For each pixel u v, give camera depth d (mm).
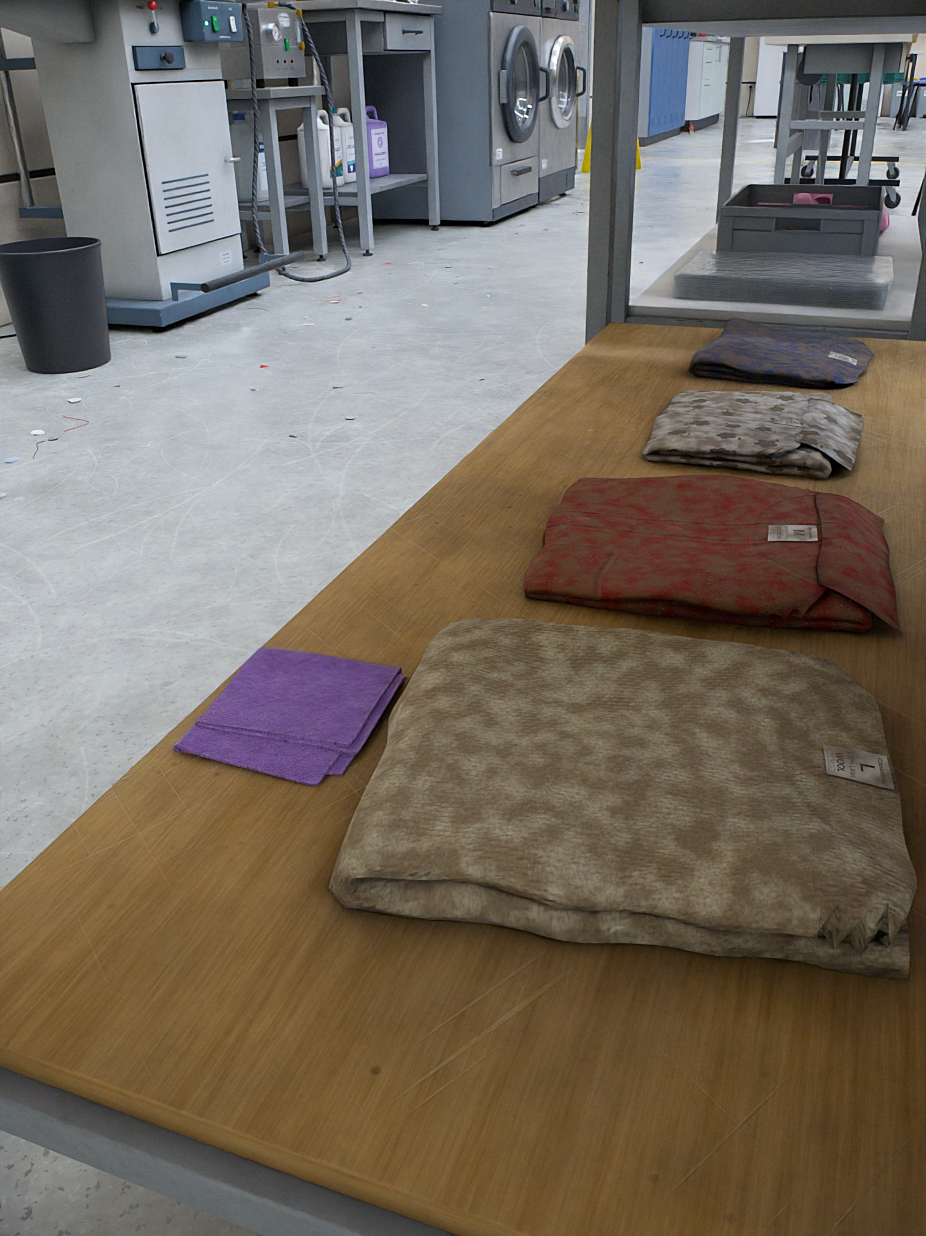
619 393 1478
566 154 5598
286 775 694
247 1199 458
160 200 2916
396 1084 484
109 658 1322
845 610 847
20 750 1146
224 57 3478
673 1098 473
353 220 5066
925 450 1238
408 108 4587
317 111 4037
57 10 2575
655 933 546
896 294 2051
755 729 652
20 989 539
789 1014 513
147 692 1248
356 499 1786
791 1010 516
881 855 557
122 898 598
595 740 638
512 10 4489
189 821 659
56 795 1073
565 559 942
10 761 1128
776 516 986
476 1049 500
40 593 1494
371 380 2459
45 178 3190
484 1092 479
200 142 3046
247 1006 527
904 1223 418
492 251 4110
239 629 1382
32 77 3074
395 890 572
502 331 2874
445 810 580
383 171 4517
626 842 557
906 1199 427
